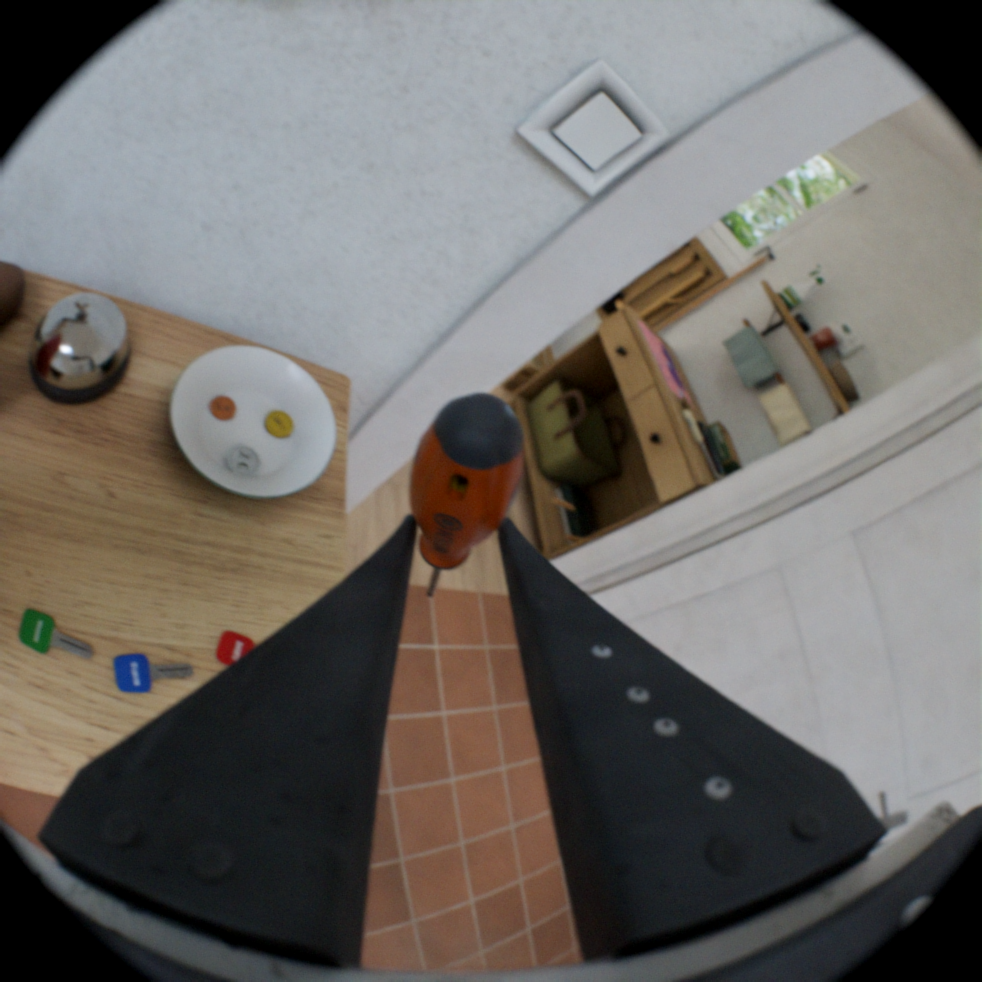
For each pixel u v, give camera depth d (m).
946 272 0.925
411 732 1.103
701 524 1.177
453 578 1.449
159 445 0.253
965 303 0.874
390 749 1.038
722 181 0.258
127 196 0.198
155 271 0.264
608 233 0.305
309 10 0.131
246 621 0.254
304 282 0.319
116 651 0.185
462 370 0.430
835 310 1.312
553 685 0.063
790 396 1.363
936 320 0.980
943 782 0.507
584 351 1.807
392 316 0.370
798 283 1.441
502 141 0.240
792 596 0.921
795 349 1.437
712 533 1.158
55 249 0.201
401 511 1.419
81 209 0.186
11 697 0.123
